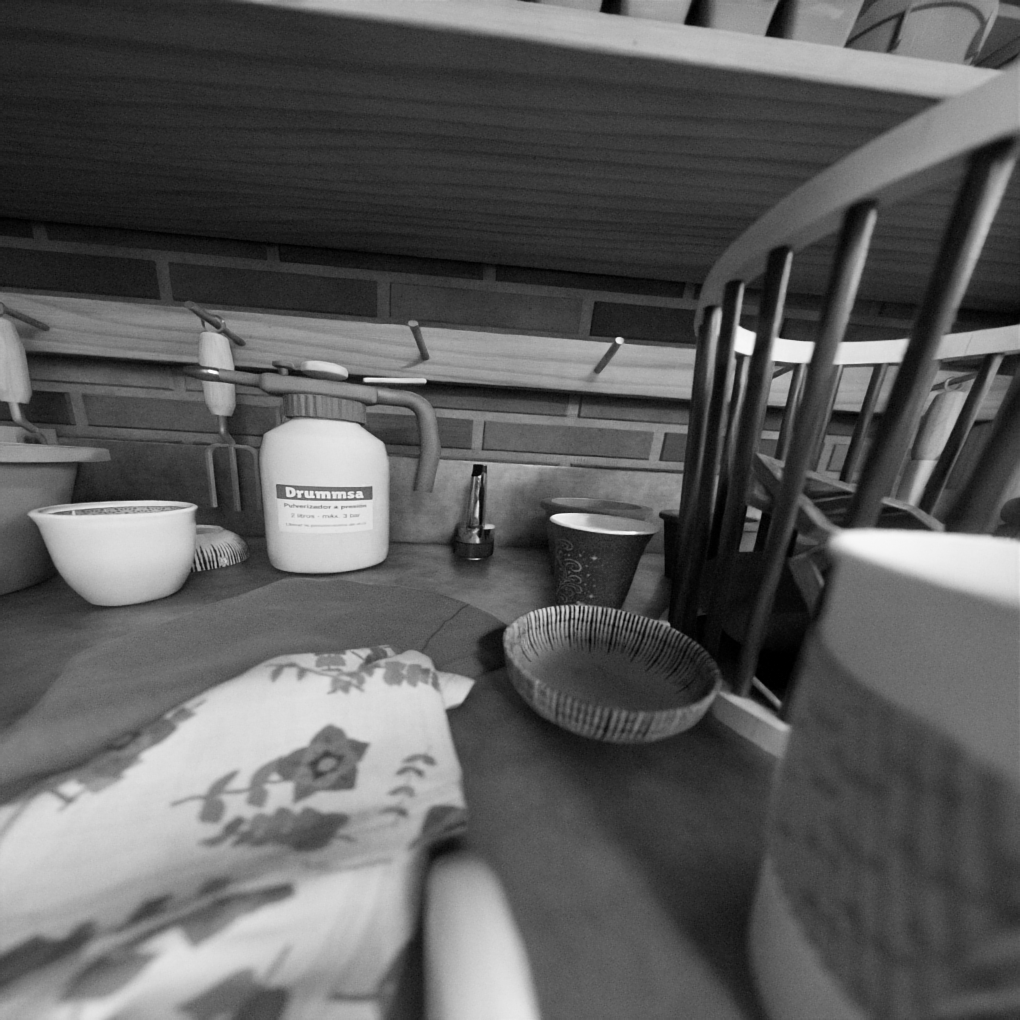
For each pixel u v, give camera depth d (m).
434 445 0.408
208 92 0.248
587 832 0.122
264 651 0.188
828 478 0.233
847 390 0.484
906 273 0.411
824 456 0.545
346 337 0.436
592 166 0.290
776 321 0.147
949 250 0.102
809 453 0.140
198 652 0.190
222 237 0.420
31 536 0.279
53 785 0.113
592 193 0.319
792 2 0.218
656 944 0.094
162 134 0.284
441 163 0.296
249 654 0.184
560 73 0.223
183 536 0.278
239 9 0.200
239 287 0.443
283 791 0.126
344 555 0.358
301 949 0.088
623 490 0.508
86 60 0.232
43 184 0.349
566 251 0.408
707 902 0.104
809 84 0.221
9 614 0.246
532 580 0.382
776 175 0.289
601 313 0.472
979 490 0.107
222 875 0.094
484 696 0.189
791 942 0.076
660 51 0.210
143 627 0.239
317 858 0.099
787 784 0.081
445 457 0.514
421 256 0.435
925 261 0.387
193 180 0.332
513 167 0.296
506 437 0.510
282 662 0.163
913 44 0.262
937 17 0.255
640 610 0.318
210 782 0.125
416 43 0.211
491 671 0.212
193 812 0.117
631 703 0.185
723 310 0.171
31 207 0.385
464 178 0.311
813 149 0.264
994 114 0.091
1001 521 0.514
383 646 0.215
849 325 0.491
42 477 0.276
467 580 0.370
